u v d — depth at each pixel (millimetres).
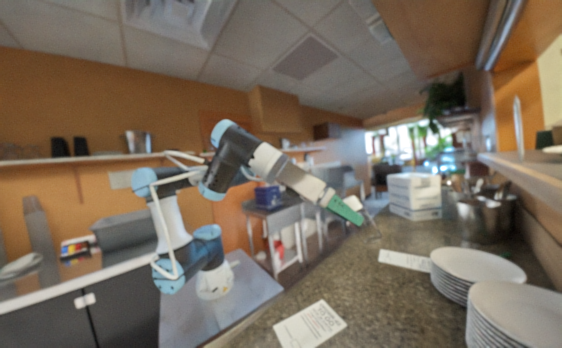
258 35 1212
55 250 1033
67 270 766
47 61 1047
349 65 1771
